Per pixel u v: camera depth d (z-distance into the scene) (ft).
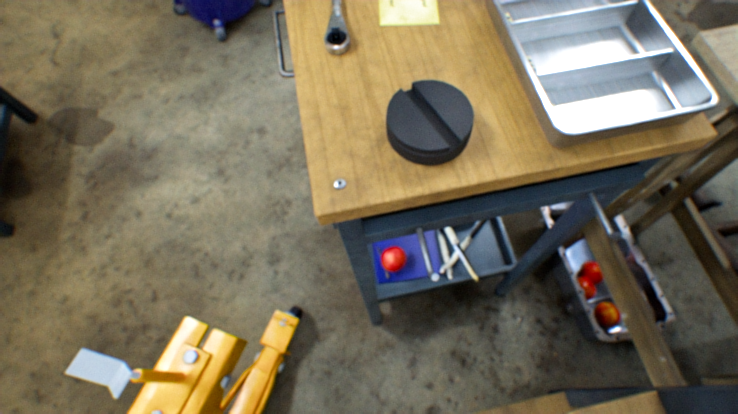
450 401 3.499
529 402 3.138
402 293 3.331
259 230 4.234
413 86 1.401
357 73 1.549
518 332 3.744
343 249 4.127
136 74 5.220
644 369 3.588
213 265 4.072
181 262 4.091
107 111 4.960
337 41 1.562
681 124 1.422
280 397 3.533
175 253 4.135
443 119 1.326
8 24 5.665
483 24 1.656
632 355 3.641
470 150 1.387
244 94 5.047
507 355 3.657
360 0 1.731
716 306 3.820
